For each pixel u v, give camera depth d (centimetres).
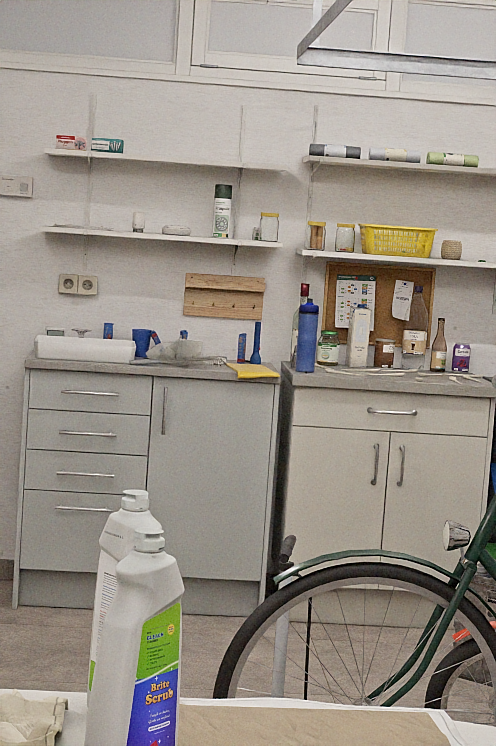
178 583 148.7
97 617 169.0
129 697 145.0
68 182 567.8
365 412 537.1
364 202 575.5
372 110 572.1
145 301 574.2
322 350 570.6
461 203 577.9
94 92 565.0
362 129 572.6
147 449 536.6
